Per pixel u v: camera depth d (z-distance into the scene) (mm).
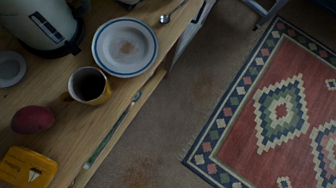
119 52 515
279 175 1324
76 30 494
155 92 1380
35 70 489
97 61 492
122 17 527
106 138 1068
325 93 1499
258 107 1422
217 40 1522
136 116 1330
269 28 1587
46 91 480
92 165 995
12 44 499
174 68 1435
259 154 1345
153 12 559
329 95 1499
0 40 498
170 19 559
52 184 435
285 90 1473
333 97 1498
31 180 406
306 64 1543
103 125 475
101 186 1211
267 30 1580
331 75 1541
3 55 478
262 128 1389
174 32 550
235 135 1359
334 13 1601
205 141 1330
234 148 1338
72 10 517
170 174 1265
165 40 542
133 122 1319
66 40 473
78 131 466
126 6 523
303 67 1534
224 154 1322
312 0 1617
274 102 1442
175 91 1396
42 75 488
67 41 473
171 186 1250
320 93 1495
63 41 468
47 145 453
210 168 1292
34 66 491
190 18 566
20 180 405
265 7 1637
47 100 475
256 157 1338
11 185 427
